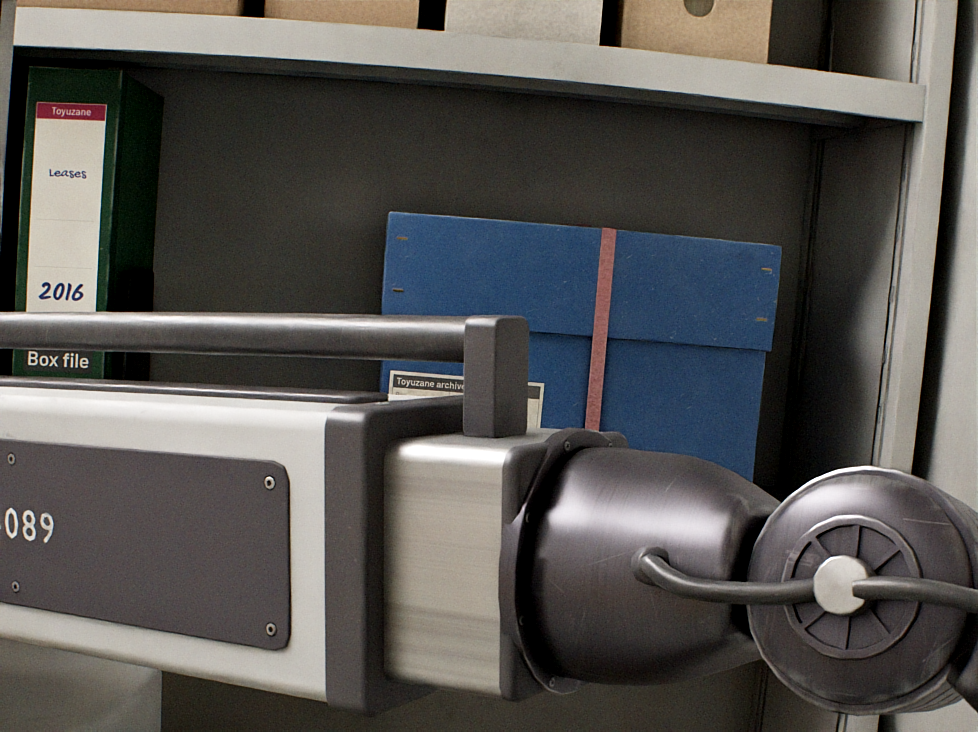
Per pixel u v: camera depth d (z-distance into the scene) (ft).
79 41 3.507
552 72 3.645
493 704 5.063
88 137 3.666
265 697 4.976
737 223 4.841
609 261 3.782
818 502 1.307
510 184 4.743
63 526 1.675
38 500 1.690
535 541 1.428
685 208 4.815
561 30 3.697
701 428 3.906
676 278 3.812
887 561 1.261
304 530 1.511
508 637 1.440
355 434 1.459
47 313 1.852
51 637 1.713
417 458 1.468
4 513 1.722
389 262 3.724
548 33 3.695
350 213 4.708
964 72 3.821
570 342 3.826
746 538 1.358
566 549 1.411
